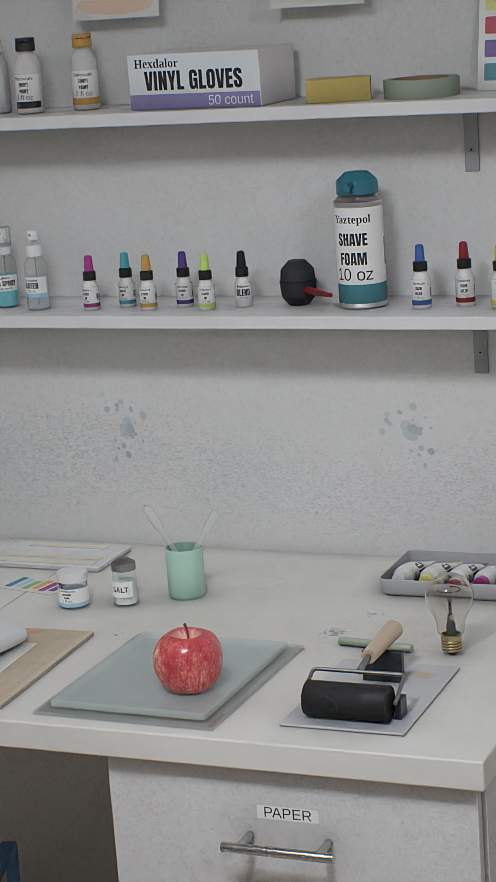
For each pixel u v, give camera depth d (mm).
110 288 3002
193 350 2975
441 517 2890
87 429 3075
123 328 2831
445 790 2221
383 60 2759
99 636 2668
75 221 2997
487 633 2571
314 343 2899
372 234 2719
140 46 2889
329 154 2821
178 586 2786
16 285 2962
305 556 2953
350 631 2616
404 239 2810
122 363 3025
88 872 3276
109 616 2746
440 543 2901
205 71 2713
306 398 2925
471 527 2877
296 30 2795
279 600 2761
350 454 2920
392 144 2783
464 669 2450
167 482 3045
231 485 3005
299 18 2789
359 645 2549
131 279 2890
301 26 2791
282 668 2499
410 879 2264
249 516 3007
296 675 2471
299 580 2843
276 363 2929
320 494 2954
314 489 2955
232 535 3025
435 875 2251
